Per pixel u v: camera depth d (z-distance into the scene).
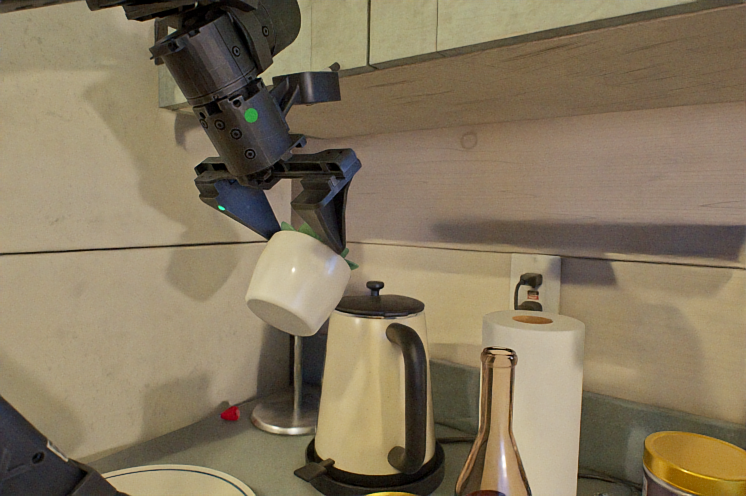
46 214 0.586
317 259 0.411
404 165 0.804
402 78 0.482
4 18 0.540
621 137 0.612
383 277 0.839
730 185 0.548
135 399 0.689
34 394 0.585
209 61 0.325
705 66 0.419
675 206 0.581
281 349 0.916
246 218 0.442
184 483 0.553
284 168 0.381
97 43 0.622
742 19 0.318
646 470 0.452
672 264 0.589
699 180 0.565
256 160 0.367
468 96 0.550
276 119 0.370
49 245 0.591
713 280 0.562
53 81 0.584
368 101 0.586
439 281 0.775
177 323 0.737
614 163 0.618
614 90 0.508
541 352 0.447
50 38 0.579
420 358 0.497
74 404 0.623
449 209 0.759
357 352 0.560
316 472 0.538
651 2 0.310
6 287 0.557
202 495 0.536
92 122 0.623
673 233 0.583
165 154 0.707
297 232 0.421
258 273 0.412
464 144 0.740
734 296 0.550
